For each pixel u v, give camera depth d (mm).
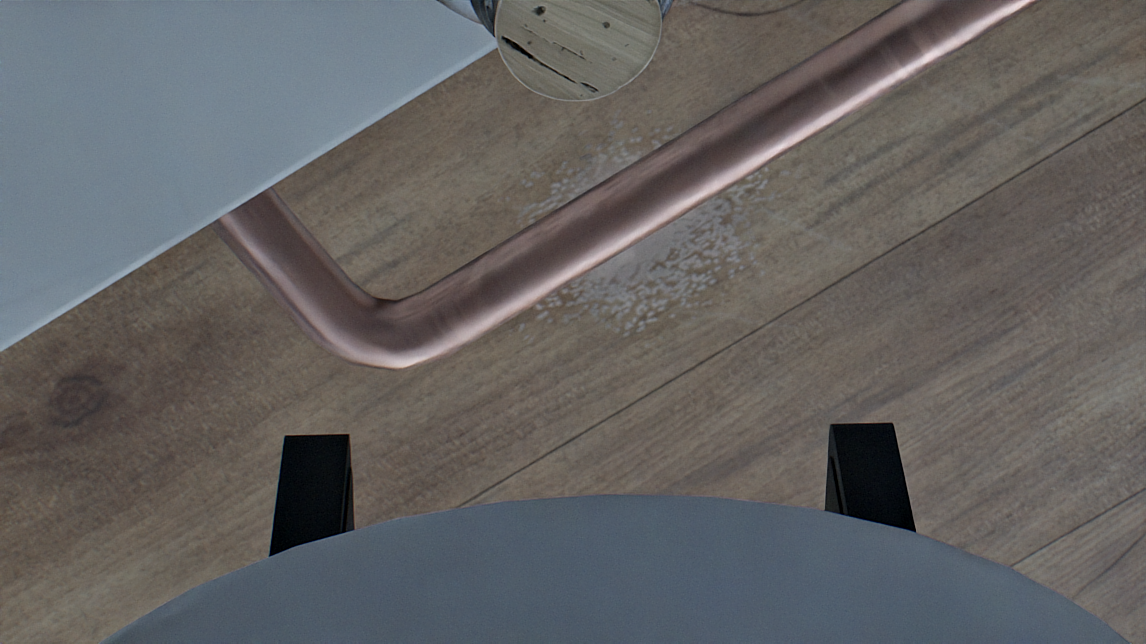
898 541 152
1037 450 1377
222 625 144
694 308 1306
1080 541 1408
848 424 184
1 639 1326
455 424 1313
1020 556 1406
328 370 1288
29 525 1300
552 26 256
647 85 1248
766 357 1325
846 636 141
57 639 1332
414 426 1310
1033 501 1391
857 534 151
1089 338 1351
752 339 1319
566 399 1317
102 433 1284
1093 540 1409
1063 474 1386
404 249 1266
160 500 1306
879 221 1301
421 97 1232
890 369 1340
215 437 1295
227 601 146
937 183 1296
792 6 1242
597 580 142
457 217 1262
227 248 1250
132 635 148
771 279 1305
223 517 1316
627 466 1341
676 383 1323
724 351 1320
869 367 1338
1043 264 1327
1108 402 1371
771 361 1327
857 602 144
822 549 148
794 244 1299
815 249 1302
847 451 181
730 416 1337
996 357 1347
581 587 141
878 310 1323
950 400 1354
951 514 1386
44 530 1302
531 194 1263
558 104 1245
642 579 142
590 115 1250
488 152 1250
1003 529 1396
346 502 176
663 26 1235
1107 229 1324
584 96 260
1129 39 1278
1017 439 1372
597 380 1315
